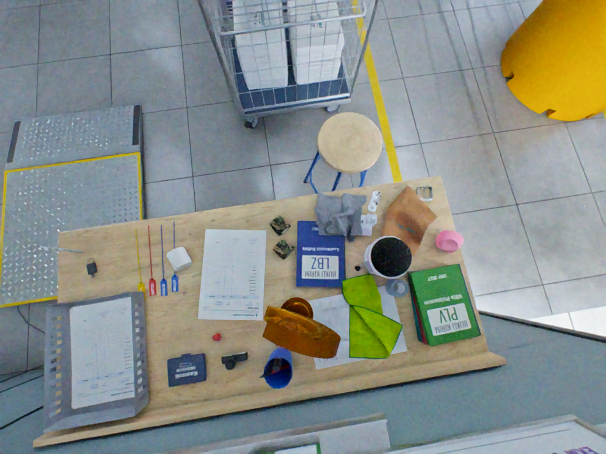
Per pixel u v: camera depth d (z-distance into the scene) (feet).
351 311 2.493
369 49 6.520
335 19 3.752
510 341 2.808
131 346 2.407
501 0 6.826
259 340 2.446
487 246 5.600
